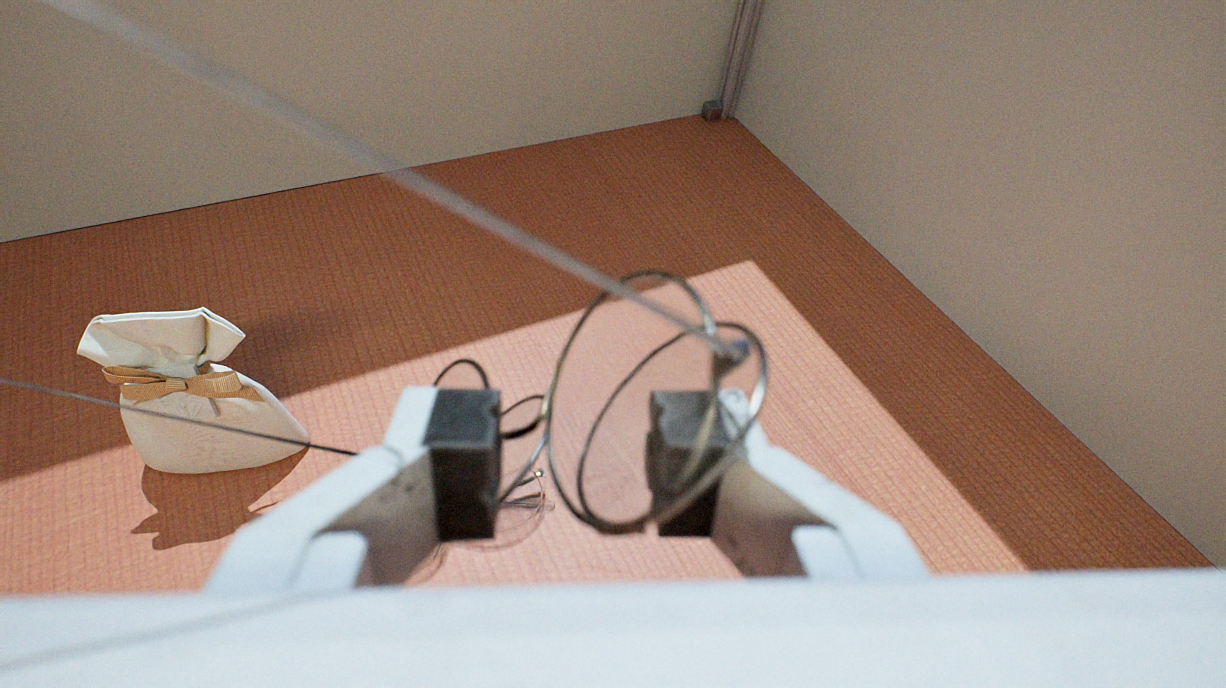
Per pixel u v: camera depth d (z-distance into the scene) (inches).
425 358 20.64
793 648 2.09
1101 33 17.57
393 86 24.19
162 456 16.45
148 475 17.13
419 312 21.87
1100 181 18.65
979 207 22.21
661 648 2.05
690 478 2.95
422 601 2.18
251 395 15.58
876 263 26.31
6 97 19.08
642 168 28.78
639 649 2.04
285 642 1.98
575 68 27.24
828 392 21.61
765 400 21.09
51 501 16.41
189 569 15.73
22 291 20.57
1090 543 19.01
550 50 26.13
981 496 19.63
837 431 20.61
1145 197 17.78
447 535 3.73
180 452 16.35
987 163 21.50
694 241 25.91
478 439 3.50
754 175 29.41
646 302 2.34
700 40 29.21
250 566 2.59
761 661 2.04
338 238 23.74
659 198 27.49
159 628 2.00
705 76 30.82
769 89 29.69
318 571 2.59
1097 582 2.47
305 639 1.99
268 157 23.90
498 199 26.24
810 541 2.93
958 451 20.63
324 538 2.74
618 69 28.27
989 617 2.25
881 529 3.03
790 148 29.61
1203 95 16.04
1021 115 20.07
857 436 20.57
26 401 18.12
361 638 2.01
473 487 3.58
